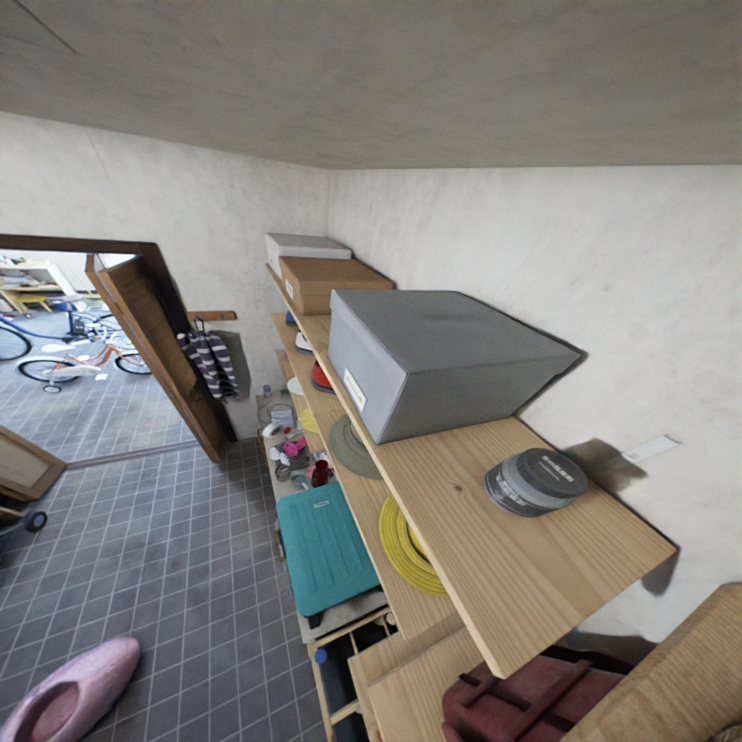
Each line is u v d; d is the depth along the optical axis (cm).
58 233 96.8
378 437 38.6
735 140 19.1
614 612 42.0
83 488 190.3
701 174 26.4
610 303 34.8
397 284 80.0
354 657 62.3
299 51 15.7
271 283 138.1
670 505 33.4
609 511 35.8
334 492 116.4
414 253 69.8
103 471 202.3
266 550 172.6
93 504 182.5
